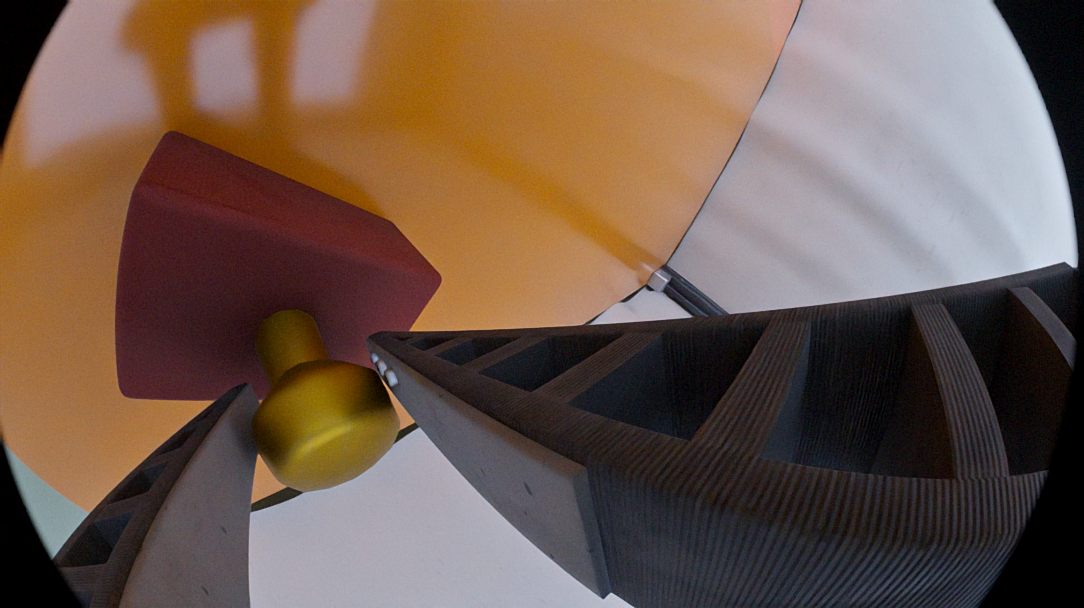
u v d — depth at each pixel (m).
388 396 0.054
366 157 0.084
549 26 0.092
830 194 0.346
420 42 0.070
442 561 0.173
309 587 0.119
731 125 0.333
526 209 0.160
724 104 0.268
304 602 0.107
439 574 0.165
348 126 0.073
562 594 0.168
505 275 0.188
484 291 0.182
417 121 0.088
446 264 0.144
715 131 0.299
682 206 0.389
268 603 0.091
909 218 0.251
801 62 0.296
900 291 0.288
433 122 0.092
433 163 0.103
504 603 0.159
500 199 0.141
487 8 0.073
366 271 0.068
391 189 0.098
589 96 0.133
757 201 0.430
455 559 0.177
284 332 0.053
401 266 0.077
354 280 0.067
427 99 0.085
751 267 0.470
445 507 0.203
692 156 0.294
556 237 0.202
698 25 0.145
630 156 0.200
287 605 0.098
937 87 0.139
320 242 0.055
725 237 0.488
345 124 0.072
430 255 0.133
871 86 0.230
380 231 0.085
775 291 0.450
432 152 0.100
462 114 0.097
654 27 0.125
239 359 0.052
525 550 0.190
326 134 0.070
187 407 0.073
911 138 0.212
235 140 0.052
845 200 0.329
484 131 0.109
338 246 0.059
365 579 0.143
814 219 0.374
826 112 0.308
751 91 0.311
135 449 0.053
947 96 0.130
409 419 0.219
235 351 0.050
